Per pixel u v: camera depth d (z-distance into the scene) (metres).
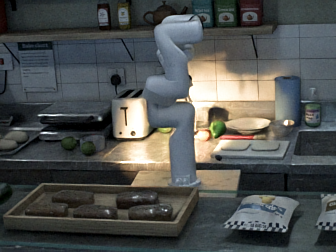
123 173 3.019
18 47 3.682
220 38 3.423
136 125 3.265
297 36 3.331
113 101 3.279
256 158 2.907
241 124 3.383
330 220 1.324
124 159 3.024
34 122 3.753
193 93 3.526
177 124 2.634
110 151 3.151
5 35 3.494
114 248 1.338
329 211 1.346
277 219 1.338
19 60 3.700
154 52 3.521
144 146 3.191
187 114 2.618
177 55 2.545
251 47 3.397
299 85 3.302
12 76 3.743
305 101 3.389
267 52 3.385
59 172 3.093
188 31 2.567
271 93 3.431
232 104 3.480
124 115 3.266
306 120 3.324
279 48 3.366
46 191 1.620
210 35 3.202
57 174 3.098
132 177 3.014
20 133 3.362
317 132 3.258
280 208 1.380
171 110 2.626
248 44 3.397
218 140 3.205
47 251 1.390
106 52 3.582
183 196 1.539
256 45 3.389
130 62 3.564
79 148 3.228
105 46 3.575
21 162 3.115
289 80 3.262
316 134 3.262
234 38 3.406
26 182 3.158
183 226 1.397
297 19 3.320
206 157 2.976
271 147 2.958
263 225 1.338
